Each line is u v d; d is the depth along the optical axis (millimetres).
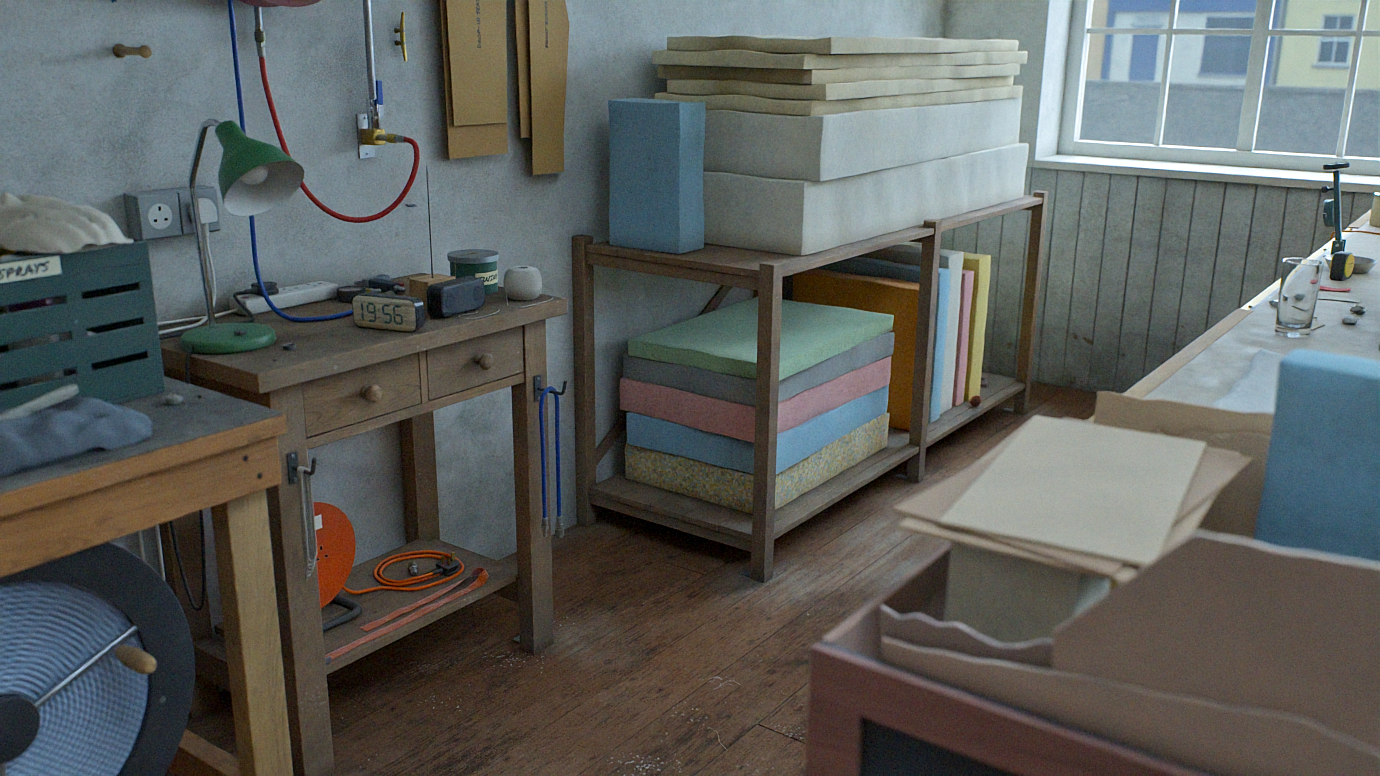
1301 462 1391
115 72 2243
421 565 2858
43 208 1789
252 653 1922
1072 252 4970
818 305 3959
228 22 2411
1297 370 1370
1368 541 1361
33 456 1591
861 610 1367
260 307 2489
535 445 2722
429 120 2879
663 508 3405
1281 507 1415
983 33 4984
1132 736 1111
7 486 1539
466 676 2754
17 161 2128
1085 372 5051
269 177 2148
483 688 2704
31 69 2120
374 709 2616
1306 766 1019
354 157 2719
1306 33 4548
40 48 2127
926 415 3940
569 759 2444
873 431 3840
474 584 2750
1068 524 1273
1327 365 1360
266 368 2090
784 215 3229
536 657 2841
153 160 2333
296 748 2332
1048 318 5094
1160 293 4798
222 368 2115
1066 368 5096
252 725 1947
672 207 3204
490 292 2711
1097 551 1207
